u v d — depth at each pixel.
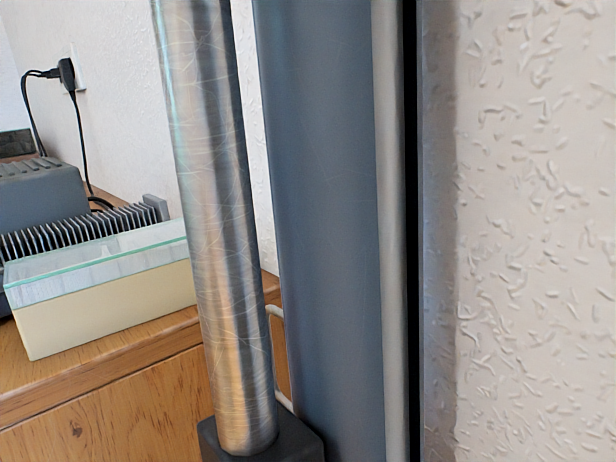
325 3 0.159
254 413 0.188
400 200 0.197
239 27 0.367
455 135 0.231
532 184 0.206
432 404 0.303
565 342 0.214
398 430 0.225
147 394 0.352
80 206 0.479
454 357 0.275
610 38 0.167
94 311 0.344
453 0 0.212
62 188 0.466
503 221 0.223
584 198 0.189
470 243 0.242
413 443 0.266
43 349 0.331
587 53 0.174
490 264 0.236
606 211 0.184
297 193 0.186
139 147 0.682
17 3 1.223
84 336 0.344
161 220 0.468
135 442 0.354
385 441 0.212
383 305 0.202
